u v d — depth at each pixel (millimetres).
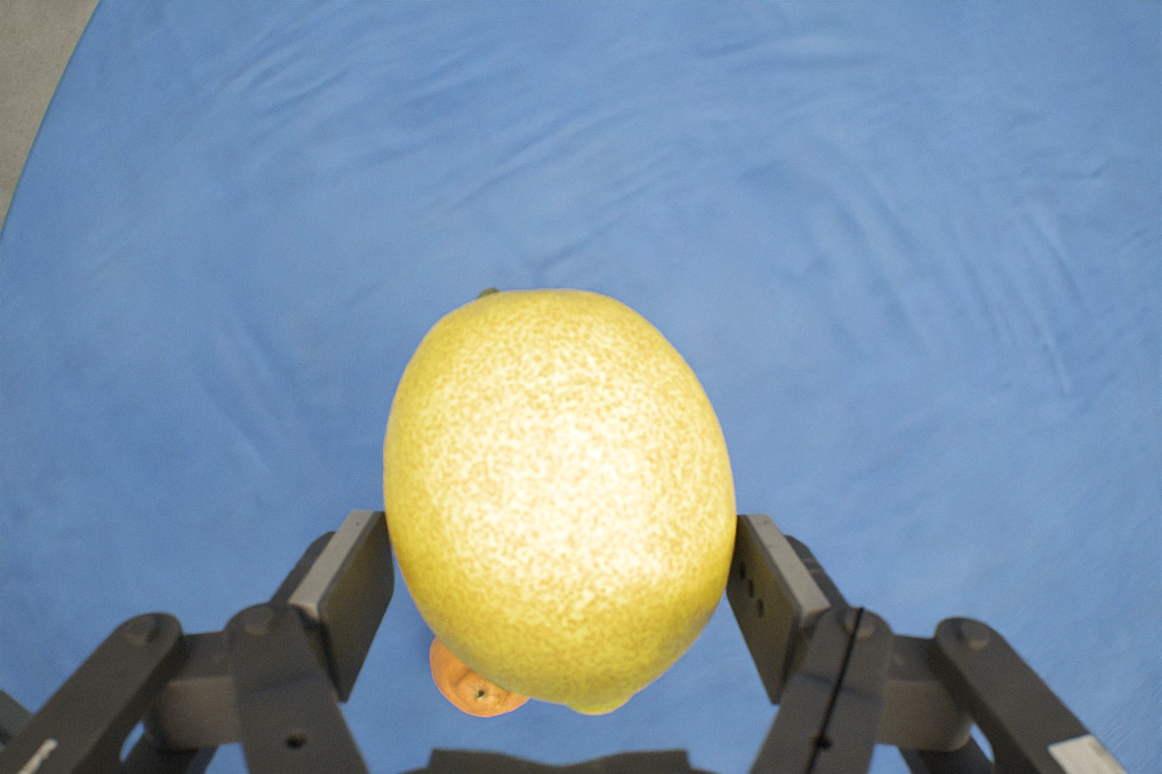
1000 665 67
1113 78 345
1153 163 350
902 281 354
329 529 358
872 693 66
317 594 87
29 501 354
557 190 347
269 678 66
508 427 95
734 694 371
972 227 352
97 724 52
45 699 366
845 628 79
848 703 59
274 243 346
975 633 73
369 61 339
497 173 345
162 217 343
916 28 342
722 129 346
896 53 343
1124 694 382
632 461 95
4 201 1092
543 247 349
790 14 340
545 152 345
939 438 361
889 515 364
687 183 348
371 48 338
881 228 351
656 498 96
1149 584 375
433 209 346
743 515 119
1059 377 360
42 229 340
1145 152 349
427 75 340
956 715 72
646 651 97
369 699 367
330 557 98
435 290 350
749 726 373
